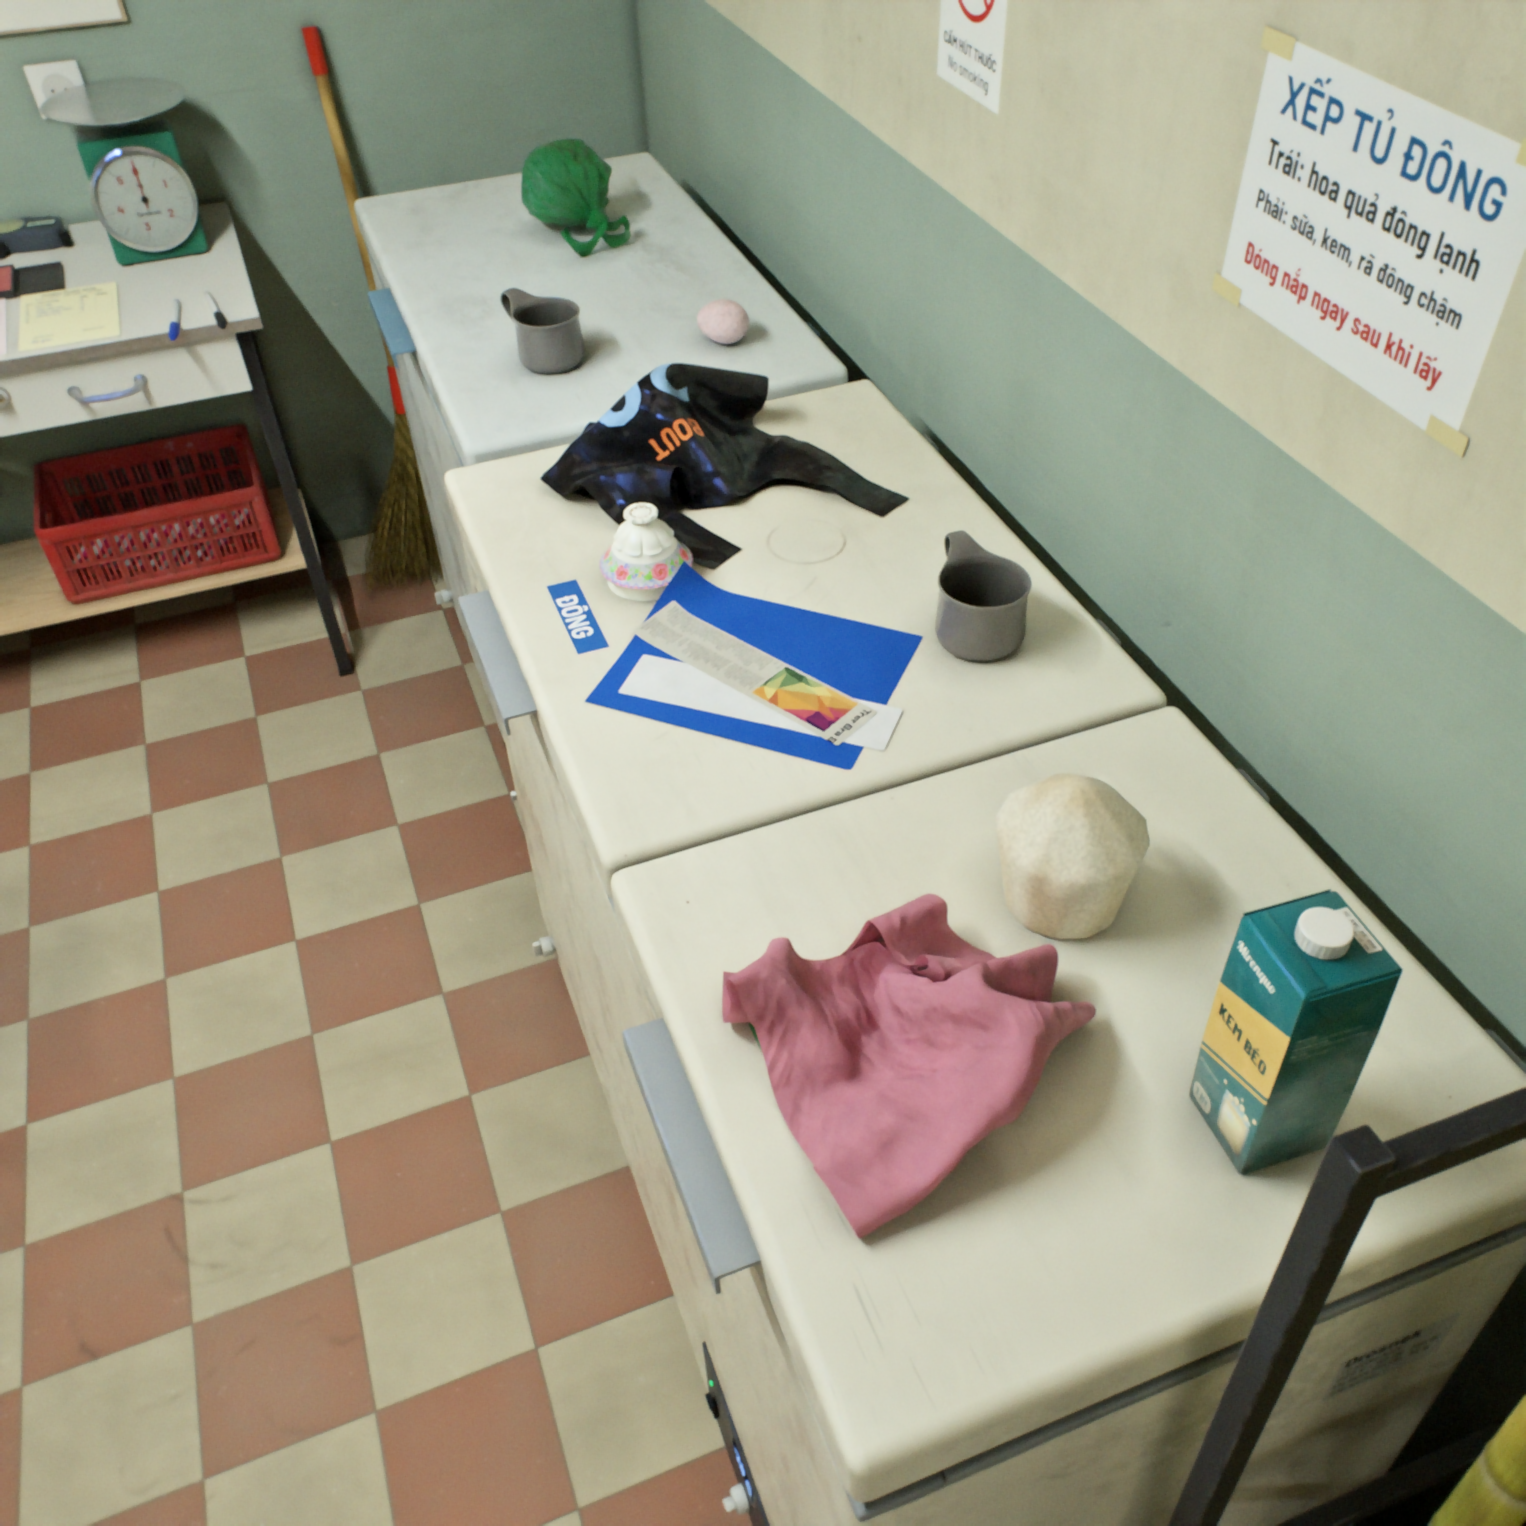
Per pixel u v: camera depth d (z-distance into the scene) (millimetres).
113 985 2241
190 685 2793
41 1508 1673
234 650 2873
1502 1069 1036
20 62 2396
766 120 2199
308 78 2562
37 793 2575
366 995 2210
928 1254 941
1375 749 1234
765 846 1223
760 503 1628
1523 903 1119
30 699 2774
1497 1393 1326
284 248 2728
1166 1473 1076
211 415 2879
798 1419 1023
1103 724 1344
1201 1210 960
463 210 2346
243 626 2932
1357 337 1121
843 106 1917
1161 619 1503
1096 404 1511
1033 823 1087
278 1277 1870
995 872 1192
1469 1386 1364
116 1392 1767
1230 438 1308
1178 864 1193
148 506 2899
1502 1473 765
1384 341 1095
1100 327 1464
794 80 2053
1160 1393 953
